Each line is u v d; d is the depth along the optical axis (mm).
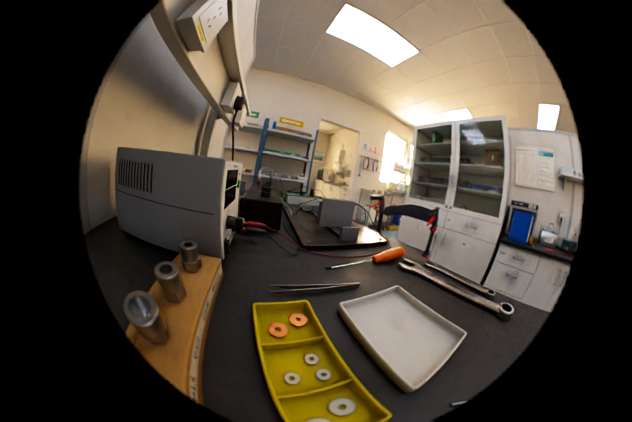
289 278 190
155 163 109
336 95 3087
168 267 67
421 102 2656
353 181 3517
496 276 568
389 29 1137
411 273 238
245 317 101
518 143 760
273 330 93
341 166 5529
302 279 194
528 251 359
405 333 101
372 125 3558
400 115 3585
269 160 2730
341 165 5539
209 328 67
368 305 152
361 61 1956
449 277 211
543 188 443
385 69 2013
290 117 2773
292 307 129
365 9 909
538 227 460
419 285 197
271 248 264
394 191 3755
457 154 1235
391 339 95
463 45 838
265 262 214
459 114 2433
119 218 69
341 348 89
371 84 2575
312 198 739
